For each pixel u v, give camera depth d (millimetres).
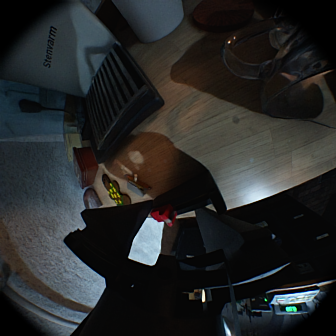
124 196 189
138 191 149
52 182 230
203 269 454
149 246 672
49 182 214
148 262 542
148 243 684
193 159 104
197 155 100
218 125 76
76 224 275
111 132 90
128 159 151
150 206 100
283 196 488
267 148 55
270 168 59
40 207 144
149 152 127
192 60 51
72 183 343
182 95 78
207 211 65
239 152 75
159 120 103
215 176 98
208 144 90
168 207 86
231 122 68
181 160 111
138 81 62
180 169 116
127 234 55
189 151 103
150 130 114
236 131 69
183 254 716
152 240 755
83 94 82
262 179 68
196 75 60
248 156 71
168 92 82
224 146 82
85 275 156
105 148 120
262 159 62
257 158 65
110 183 204
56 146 272
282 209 399
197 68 54
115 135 103
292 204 329
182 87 73
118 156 161
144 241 660
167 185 134
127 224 56
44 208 160
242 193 87
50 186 215
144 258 539
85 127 111
